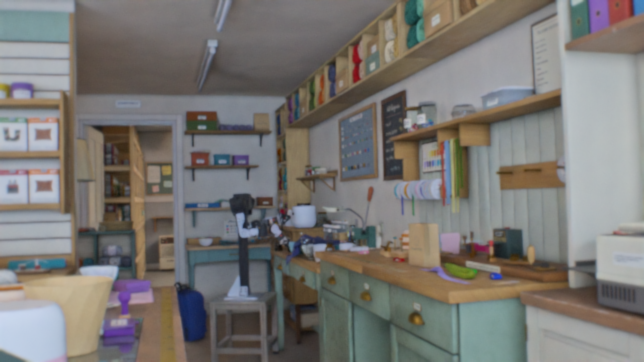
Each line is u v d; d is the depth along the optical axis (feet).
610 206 5.811
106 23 12.145
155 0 10.879
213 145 20.766
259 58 15.634
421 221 11.170
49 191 9.881
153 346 3.553
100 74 16.881
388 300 7.463
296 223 16.367
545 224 7.511
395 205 12.515
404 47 10.047
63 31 10.477
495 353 5.861
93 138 20.947
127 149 29.574
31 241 10.231
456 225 9.831
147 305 5.012
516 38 8.111
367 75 11.824
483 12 7.652
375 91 13.198
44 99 9.801
